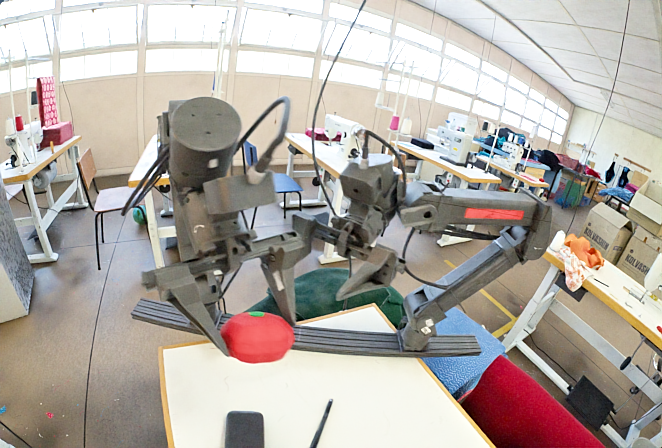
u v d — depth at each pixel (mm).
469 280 505
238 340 232
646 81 2471
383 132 4739
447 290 464
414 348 589
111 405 889
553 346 1604
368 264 334
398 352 594
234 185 190
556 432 380
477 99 5303
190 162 217
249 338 233
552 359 1487
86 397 866
